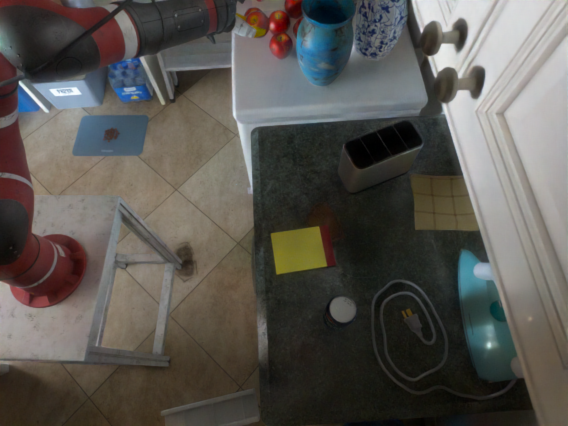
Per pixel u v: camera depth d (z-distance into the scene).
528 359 0.310
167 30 0.682
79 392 1.609
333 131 1.032
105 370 1.642
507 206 0.319
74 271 1.046
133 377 1.627
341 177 0.949
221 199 1.967
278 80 1.188
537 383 0.301
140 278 1.805
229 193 1.980
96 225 1.112
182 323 1.715
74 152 2.106
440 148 1.001
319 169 0.985
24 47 0.524
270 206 0.945
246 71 1.207
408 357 0.794
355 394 0.768
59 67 0.557
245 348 1.664
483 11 0.333
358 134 1.026
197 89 2.273
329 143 1.017
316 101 1.151
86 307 1.015
